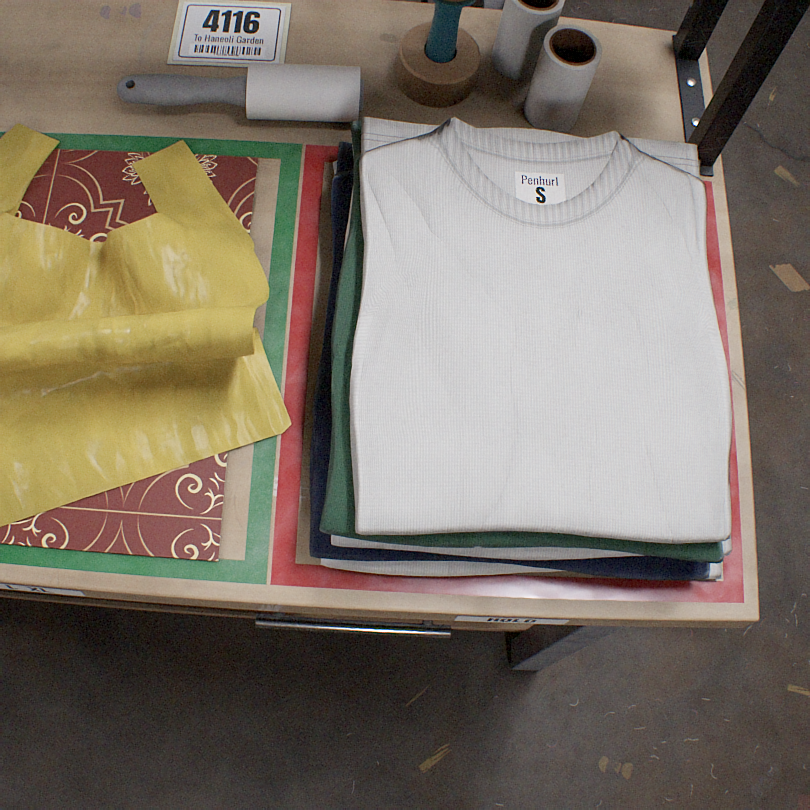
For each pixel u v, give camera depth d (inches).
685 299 32.42
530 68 39.03
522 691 60.27
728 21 79.36
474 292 31.77
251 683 59.27
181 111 38.06
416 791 57.82
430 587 32.70
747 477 34.77
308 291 35.87
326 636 60.57
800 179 74.46
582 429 30.51
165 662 59.27
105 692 58.36
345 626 36.00
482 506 29.55
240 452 33.74
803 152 75.38
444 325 31.34
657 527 29.78
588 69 35.37
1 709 57.42
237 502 33.17
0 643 58.76
